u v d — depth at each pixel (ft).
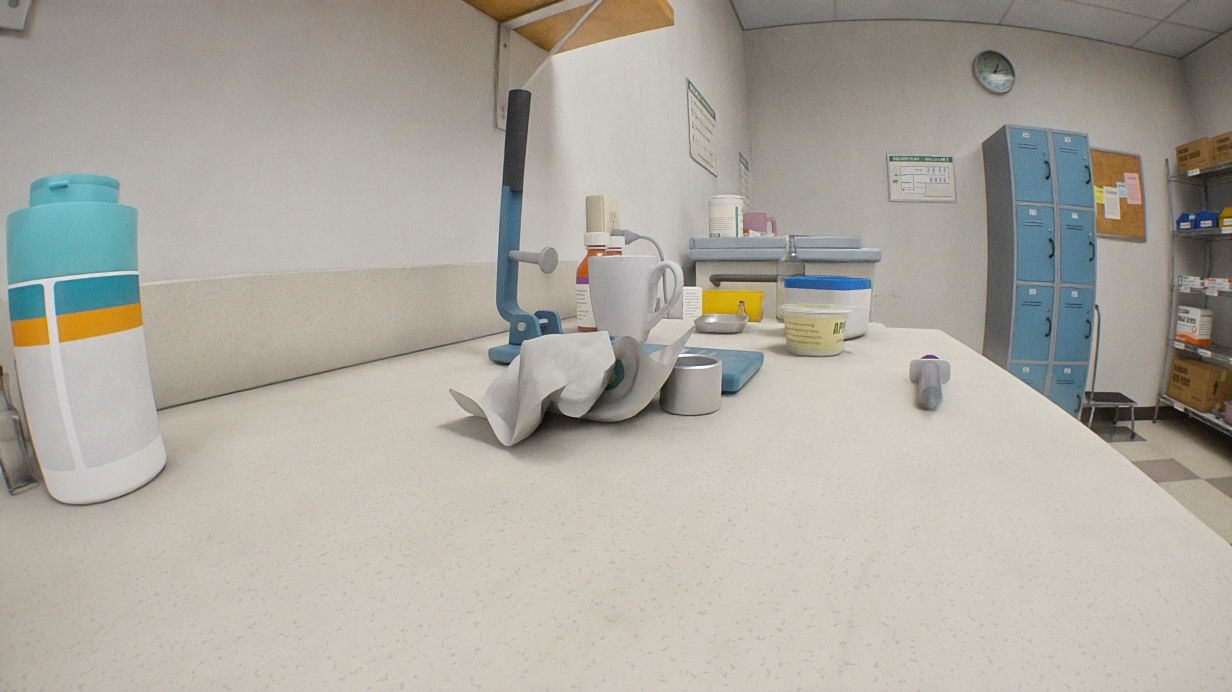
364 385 1.102
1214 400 3.132
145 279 0.753
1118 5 3.323
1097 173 5.433
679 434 0.773
